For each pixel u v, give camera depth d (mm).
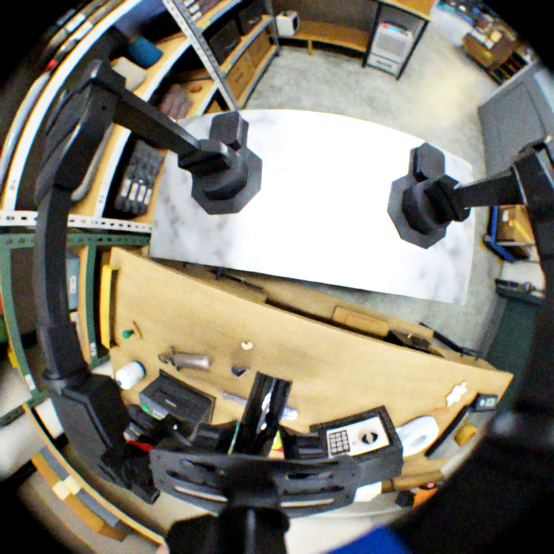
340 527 285
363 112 1087
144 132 174
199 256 507
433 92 912
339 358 439
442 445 398
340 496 79
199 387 500
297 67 1062
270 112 429
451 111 921
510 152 597
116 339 525
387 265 455
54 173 55
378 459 287
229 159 374
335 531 269
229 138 402
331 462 101
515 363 702
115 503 158
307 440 128
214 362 479
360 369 438
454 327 1229
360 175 431
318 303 1125
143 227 859
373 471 295
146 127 165
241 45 631
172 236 509
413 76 909
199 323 468
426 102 961
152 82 389
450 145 1010
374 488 368
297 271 483
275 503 61
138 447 121
